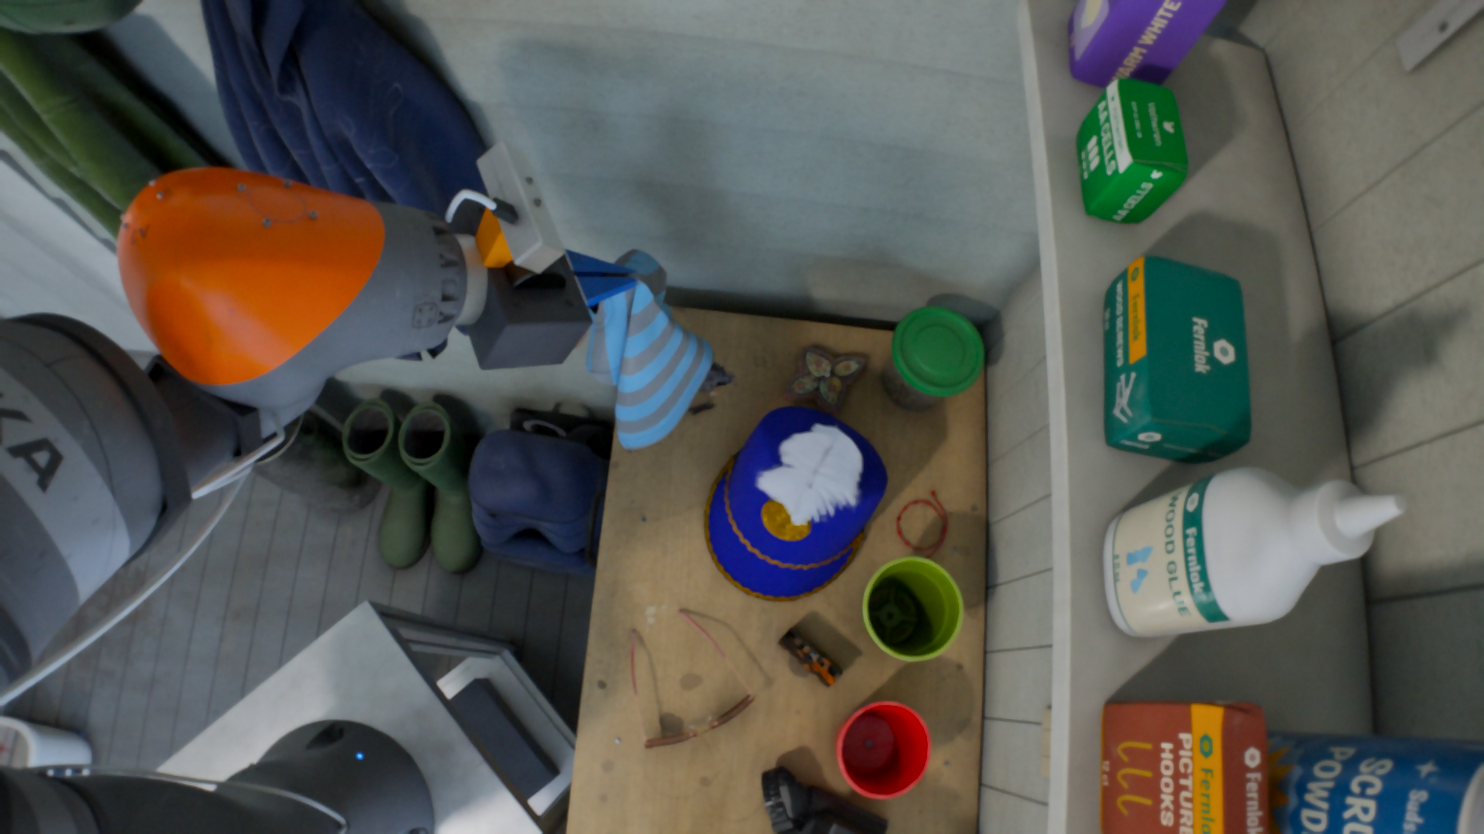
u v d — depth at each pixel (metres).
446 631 1.239
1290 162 0.488
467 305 0.534
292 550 1.836
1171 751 0.310
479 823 0.877
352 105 0.622
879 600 1.000
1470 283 0.349
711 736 0.941
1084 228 0.455
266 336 0.421
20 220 1.266
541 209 0.505
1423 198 0.381
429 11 0.637
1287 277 0.459
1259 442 0.423
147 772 0.524
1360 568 0.405
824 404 1.055
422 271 0.485
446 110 0.727
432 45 0.686
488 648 1.531
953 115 0.722
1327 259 0.460
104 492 0.309
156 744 1.674
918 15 0.610
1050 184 0.463
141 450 0.329
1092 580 0.393
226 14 0.543
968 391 1.094
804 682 0.967
